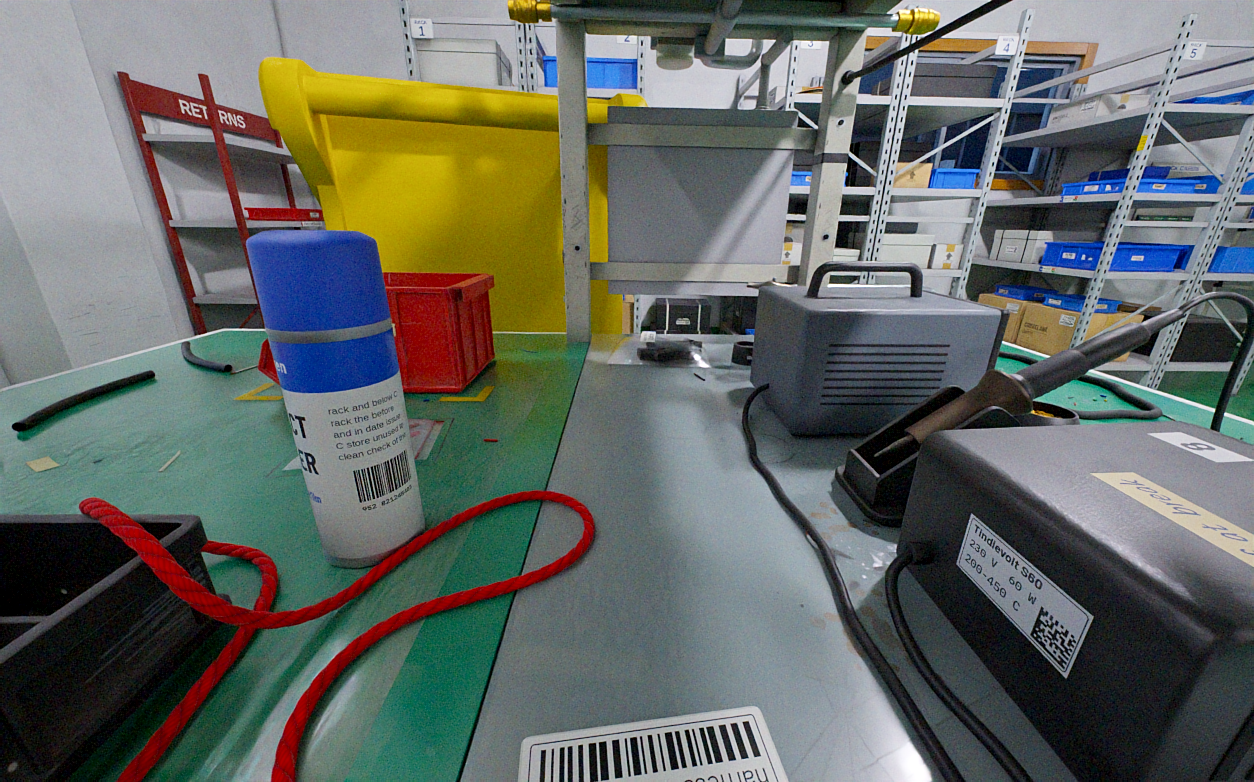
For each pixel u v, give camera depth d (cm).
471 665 21.3
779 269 78.6
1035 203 306.7
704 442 43.4
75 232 178.2
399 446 26.8
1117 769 15.3
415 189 114.8
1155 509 17.9
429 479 36.3
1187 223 256.8
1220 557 15.5
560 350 72.6
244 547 27.5
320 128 100.5
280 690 20.0
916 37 226.2
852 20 55.5
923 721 18.7
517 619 23.9
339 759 17.5
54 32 171.2
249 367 61.3
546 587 26.0
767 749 18.0
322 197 107.8
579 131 67.3
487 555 28.2
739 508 33.5
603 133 71.1
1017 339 324.6
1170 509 17.9
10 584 22.0
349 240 22.4
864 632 22.8
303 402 23.4
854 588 26.2
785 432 45.8
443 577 26.4
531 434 44.2
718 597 25.5
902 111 233.6
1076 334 277.8
